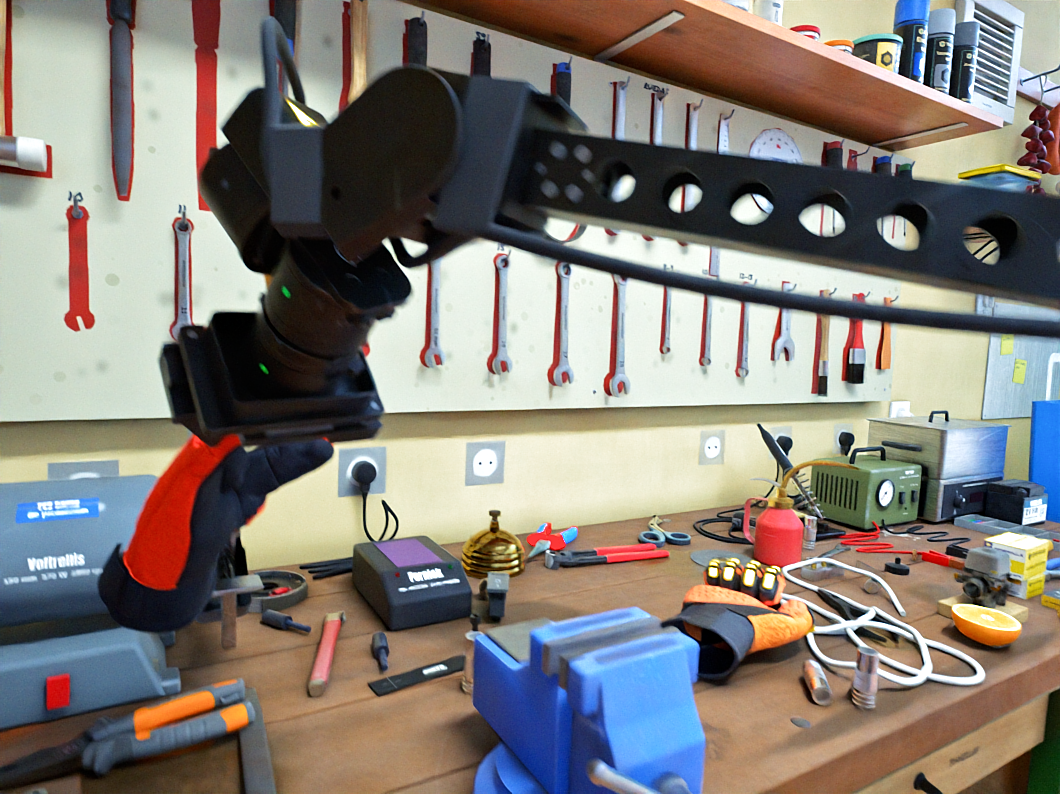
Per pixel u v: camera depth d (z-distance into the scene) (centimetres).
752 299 22.8
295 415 37.5
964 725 69.7
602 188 29.3
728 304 137.7
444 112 26.4
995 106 184.7
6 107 75.7
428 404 105.7
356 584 89.6
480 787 49.9
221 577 65.6
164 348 37.5
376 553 87.3
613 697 41.8
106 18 79.6
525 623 58.6
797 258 25.8
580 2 100.7
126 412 84.7
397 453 108.3
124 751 52.1
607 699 41.5
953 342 191.4
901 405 179.5
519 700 50.1
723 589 77.8
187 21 83.8
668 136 125.2
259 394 36.6
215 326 36.0
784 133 141.0
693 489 143.7
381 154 27.6
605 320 121.9
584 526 125.8
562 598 90.7
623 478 133.3
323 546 103.6
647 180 26.2
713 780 54.3
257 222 31.9
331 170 28.6
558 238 115.0
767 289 22.7
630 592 93.9
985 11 179.5
